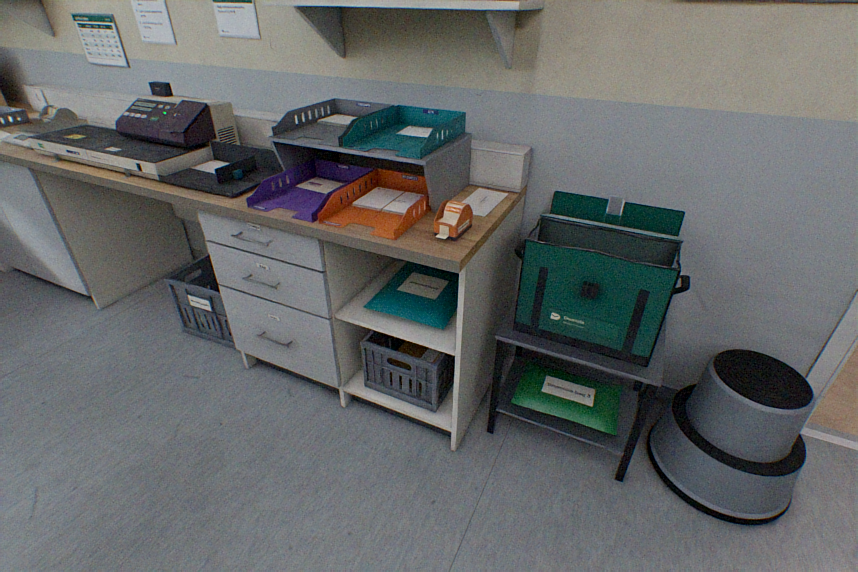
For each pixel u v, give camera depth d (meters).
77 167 1.759
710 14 1.218
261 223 1.414
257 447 1.636
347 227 1.327
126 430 1.695
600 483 1.527
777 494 1.364
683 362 1.735
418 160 1.277
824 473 1.568
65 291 2.478
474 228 1.329
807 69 1.188
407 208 1.287
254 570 1.287
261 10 1.788
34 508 1.436
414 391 1.647
